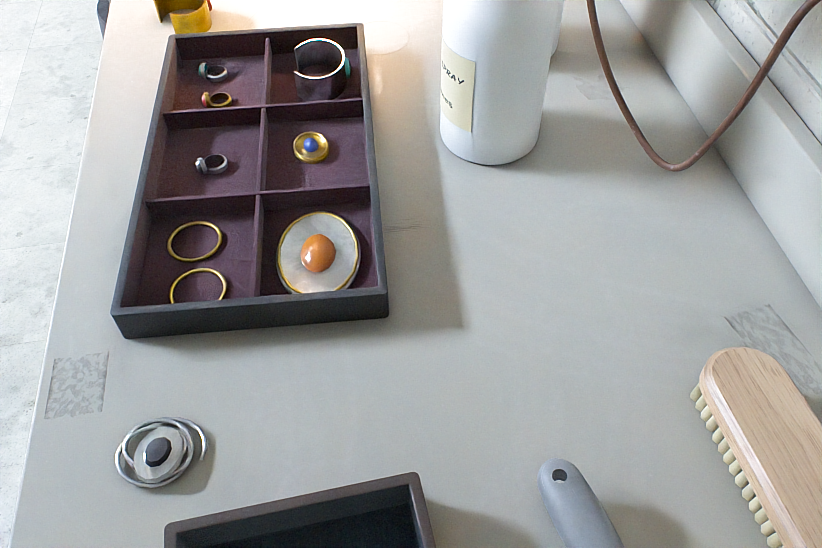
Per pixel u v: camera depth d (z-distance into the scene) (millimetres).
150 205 602
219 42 751
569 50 772
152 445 471
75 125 2142
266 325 545
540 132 688
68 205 1930
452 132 649
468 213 621
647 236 601
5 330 1673
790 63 578
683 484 465
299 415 501
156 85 744
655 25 752
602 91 726
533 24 554
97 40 2424
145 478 462
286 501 425
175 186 640
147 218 604
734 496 460
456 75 600
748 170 620
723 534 445
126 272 544
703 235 601
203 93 725
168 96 700
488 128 623
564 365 523
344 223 601
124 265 548
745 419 449
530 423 494
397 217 620
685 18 690
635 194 633
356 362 528
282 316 538
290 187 637
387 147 677
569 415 498
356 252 580
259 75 742
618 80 737
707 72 664
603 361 525
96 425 499
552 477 441
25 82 2282
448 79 613
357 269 572
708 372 473
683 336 537
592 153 667
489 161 652
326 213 608
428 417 499
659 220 613
